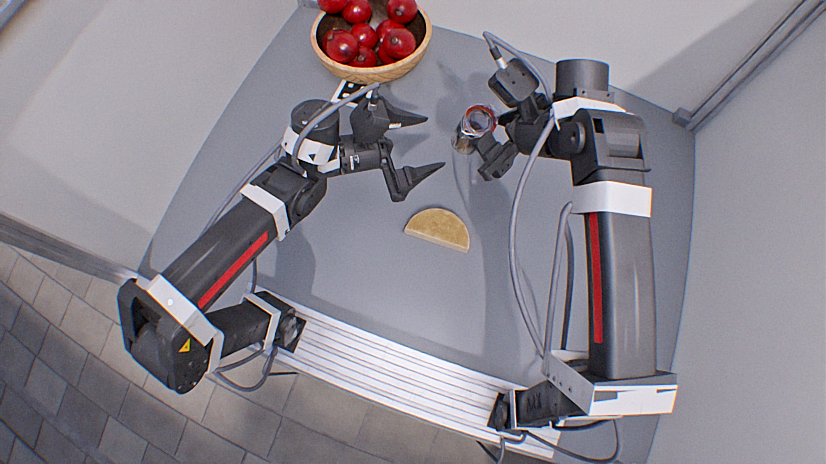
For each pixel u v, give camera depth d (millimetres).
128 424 1390
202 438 1389
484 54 1015
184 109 811
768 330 504
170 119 778
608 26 822
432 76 988
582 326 790
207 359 406
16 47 382
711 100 825
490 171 489
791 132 551
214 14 769
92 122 574
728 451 486
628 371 294
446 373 732
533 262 834
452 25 1024
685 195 888
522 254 840
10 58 379
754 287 572
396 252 842
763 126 642
